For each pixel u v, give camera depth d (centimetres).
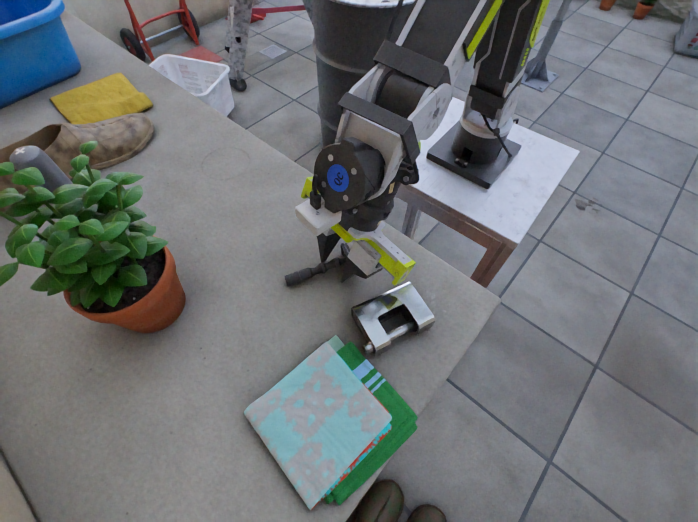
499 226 60.2
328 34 128.6
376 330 42.8
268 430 38.2
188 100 73.5
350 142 30.3
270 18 266.7
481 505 101.7
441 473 105.9
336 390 40.7
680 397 119.0
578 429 113.0
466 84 221.3
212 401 41.1
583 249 152.2
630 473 106.6
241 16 184.2
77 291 35.9
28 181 27.9
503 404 116.9
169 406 40.7
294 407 39.5
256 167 62.7
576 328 132.1
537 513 100.8
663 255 151.1
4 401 40.7
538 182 66.2
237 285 49.5
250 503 35.8
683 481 105.6
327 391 40.6
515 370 123.2
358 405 39.8
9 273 28.9
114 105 68.8
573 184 174.0
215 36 250.2
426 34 32.0
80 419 39.8
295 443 37.5
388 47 32.3
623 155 186.4
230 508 35.5
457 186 65.3
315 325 46.4
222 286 49.4
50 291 32.2
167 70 196.9
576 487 104.4
